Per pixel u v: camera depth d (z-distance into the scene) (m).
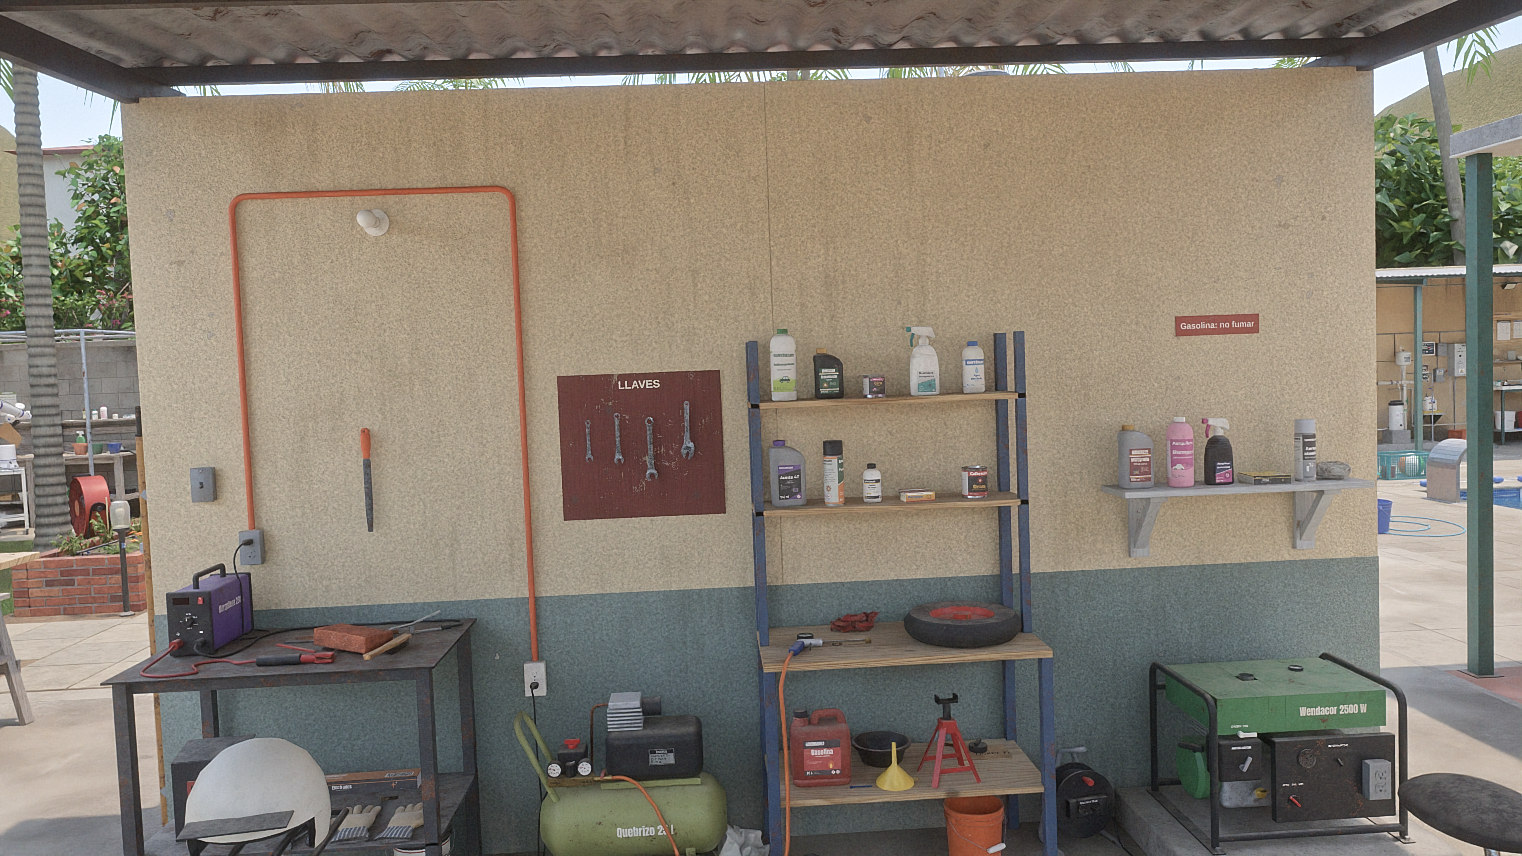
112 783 4.613
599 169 3.701
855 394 3.784
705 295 3.741
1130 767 3.898
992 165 3.767
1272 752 3.376
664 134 3.706
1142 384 3.833
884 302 3.773
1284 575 3.890
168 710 3.717
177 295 3.652
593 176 3.701
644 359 3.741
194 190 3.638
